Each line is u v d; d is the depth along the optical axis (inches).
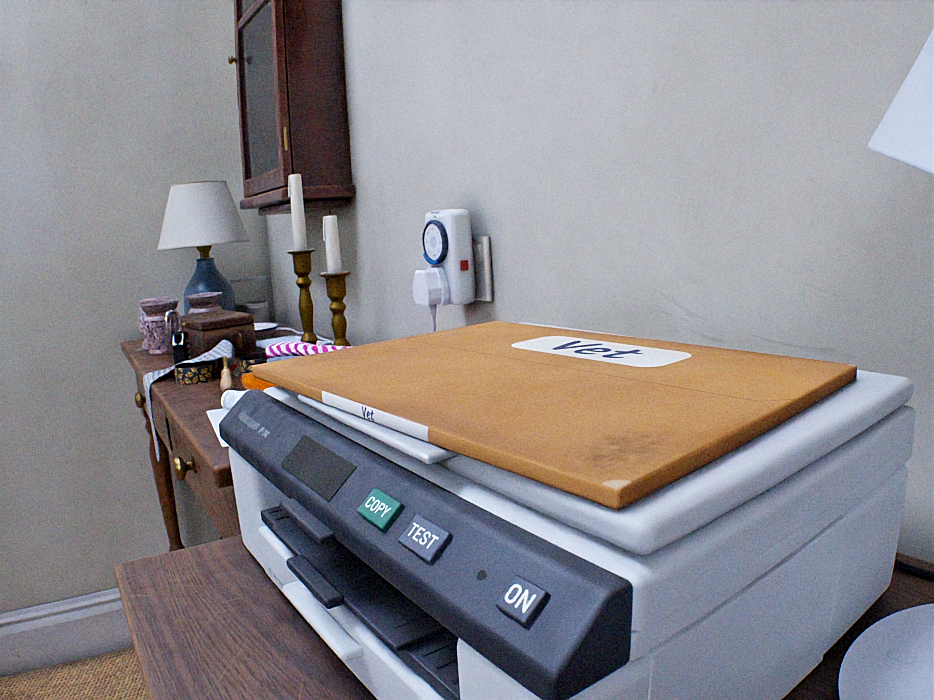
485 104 33.37
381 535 11.95
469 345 20.26
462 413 13.16
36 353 56.67
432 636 12.21
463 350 19.54
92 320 59.19
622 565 9.01
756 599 10.62
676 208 24.34
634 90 25.04
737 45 20.70
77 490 59.81
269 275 67.99
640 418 12.04
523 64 30.37
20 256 54.95
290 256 62.05
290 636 16.41
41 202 55.38
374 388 15.62
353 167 47.69
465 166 35.73
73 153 56.34
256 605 17.95
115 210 59.14
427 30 36.85
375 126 43.92
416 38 37.98
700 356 16.74
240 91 52.42
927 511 17.22
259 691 14.16
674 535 9.03
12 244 54.43
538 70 29.56
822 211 19.27
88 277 58.55
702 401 12.79
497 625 9.03
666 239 25.00
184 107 61.26
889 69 16.34
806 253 20.02
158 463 60.15
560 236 30.17
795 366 14.96
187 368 39.40
